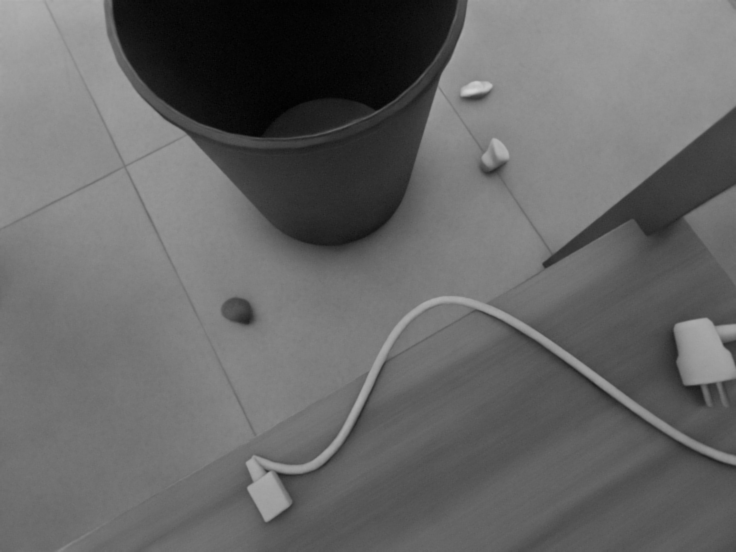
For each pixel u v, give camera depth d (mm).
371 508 379
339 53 614
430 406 395
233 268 650
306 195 449
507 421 391
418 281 641
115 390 618
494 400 395
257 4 526
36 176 686
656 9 725
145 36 413
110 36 360
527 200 663
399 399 397
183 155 688
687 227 424
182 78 479
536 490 380
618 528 372
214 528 378
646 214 408
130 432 606
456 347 405
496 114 693
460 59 713
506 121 690
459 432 390
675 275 415
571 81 702
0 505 591
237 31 536
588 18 724
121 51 355
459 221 659
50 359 628
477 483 382
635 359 400
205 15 490
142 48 404
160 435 605
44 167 688
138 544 377
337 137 339
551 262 614
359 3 532
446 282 640
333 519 378
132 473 596
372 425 393
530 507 377
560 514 375
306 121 692
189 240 660
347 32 578
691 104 690
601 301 411
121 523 380
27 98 713
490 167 656
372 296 638
